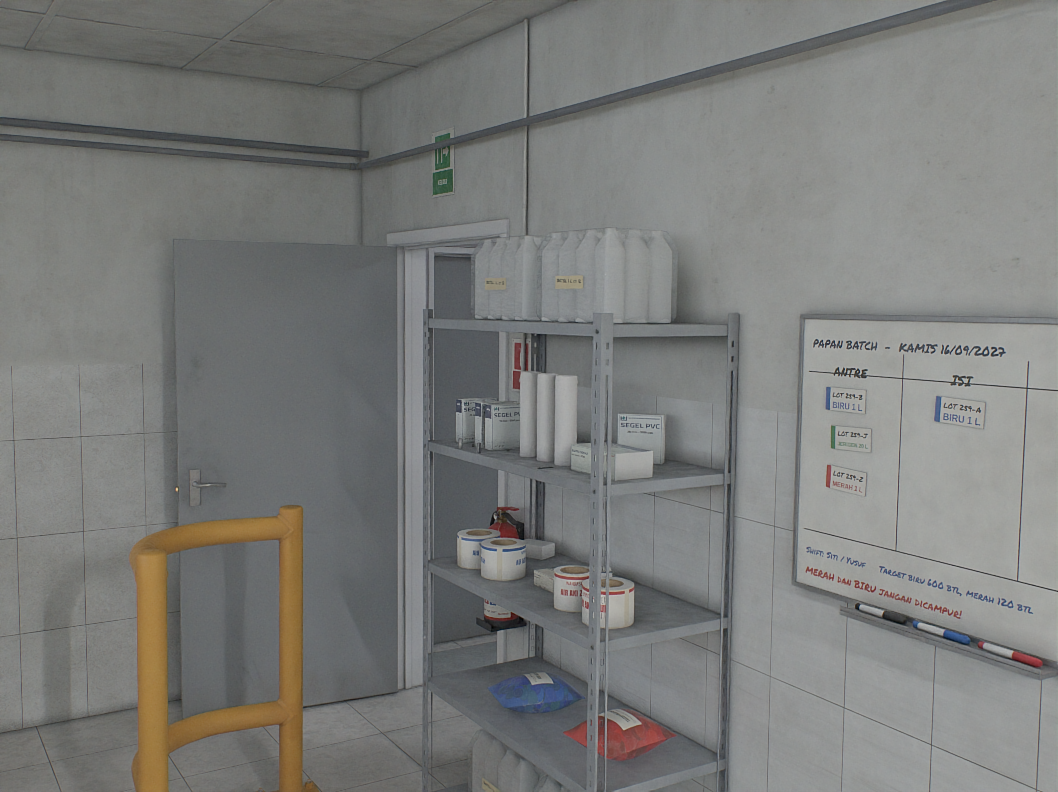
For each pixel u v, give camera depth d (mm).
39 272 4296
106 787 3880
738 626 2890
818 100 2577
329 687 4682
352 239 4985
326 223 4912
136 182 4462
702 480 2817
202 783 3915
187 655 4403
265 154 4738
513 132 3794
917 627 2319
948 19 2262
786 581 2729
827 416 2565
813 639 2658
